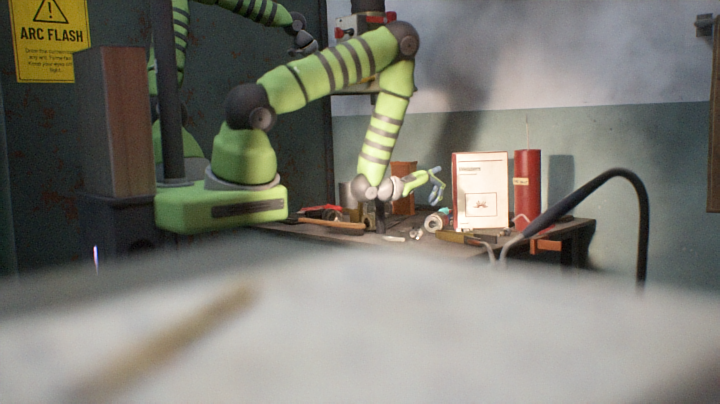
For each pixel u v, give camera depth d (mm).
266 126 1513
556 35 2245
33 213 2171
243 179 1528
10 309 322
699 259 2014
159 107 1652
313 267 363
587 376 205
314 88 1542
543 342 235
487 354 226
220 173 1537
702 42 1942
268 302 298
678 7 1976
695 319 254
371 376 211
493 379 205
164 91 1640
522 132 2372
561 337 240
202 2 2052
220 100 2635
